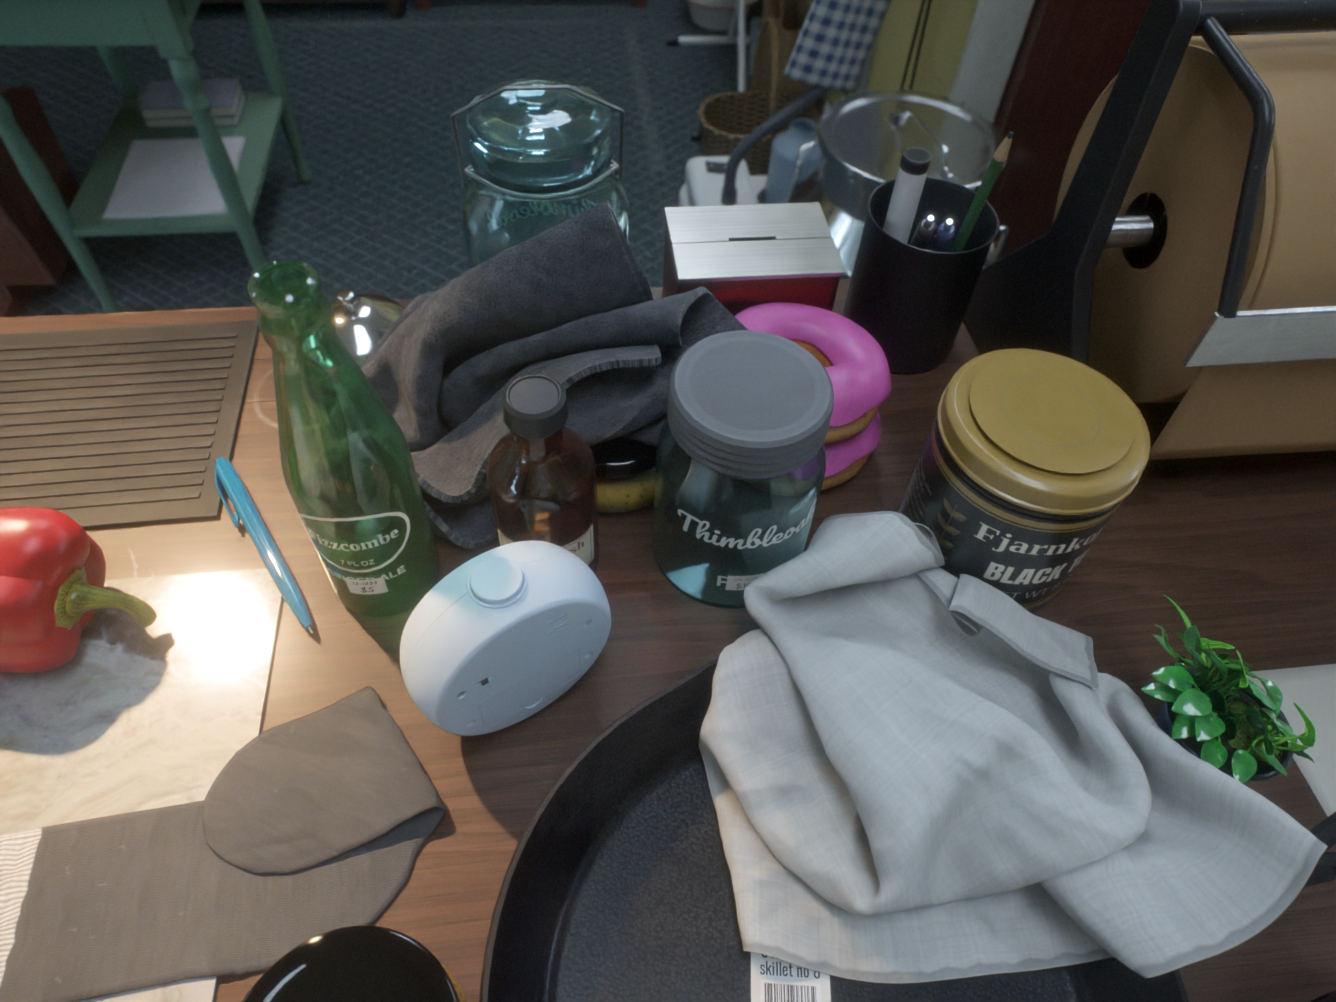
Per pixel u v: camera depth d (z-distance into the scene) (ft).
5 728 1.411
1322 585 1.693
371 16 9.719
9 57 8.828
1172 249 1.604
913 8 6.327
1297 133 1.368
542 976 1.203
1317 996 1.258
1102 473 1.374
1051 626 1.541
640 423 1.549
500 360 1.617
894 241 1.774
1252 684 1.275
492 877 1.309
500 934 1.122
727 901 1.285
